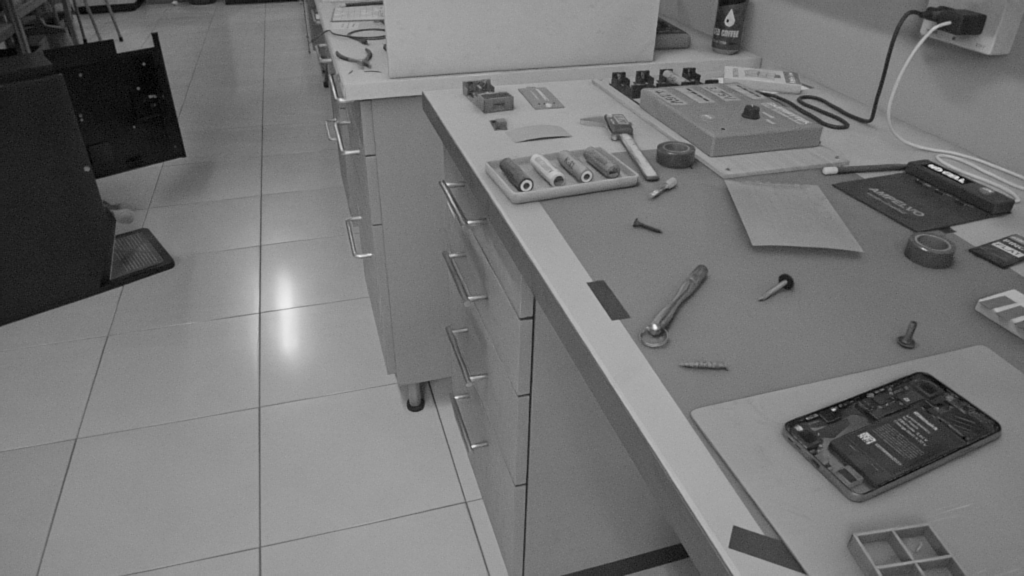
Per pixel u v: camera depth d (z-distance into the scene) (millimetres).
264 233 2325
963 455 448
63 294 1927
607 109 1052
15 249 1796
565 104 1069
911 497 418
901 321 585
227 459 1466
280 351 1785
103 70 2046
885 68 924
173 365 1728
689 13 1580
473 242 1041
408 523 1337
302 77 3904
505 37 1192
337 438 1527
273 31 4893
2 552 1249
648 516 1149
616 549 1173
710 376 521
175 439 1511
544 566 1137
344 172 2124
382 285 1382
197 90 3687
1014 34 851
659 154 865
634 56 1282
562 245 689
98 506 1349
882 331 573
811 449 450
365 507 1368
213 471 1436
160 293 2005
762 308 599
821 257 677
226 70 4024
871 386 507
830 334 568
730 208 767
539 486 1023
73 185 1827
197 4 5740
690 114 929
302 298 1995
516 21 1183
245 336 1837
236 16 5340
